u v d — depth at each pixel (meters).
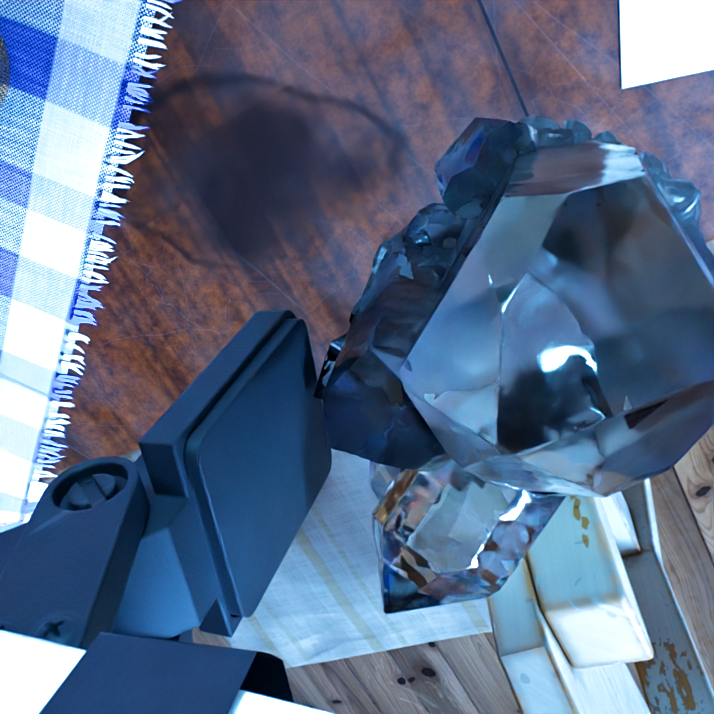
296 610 0.769
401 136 0.207
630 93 0.189
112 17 0.209
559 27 0.185
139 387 0.279
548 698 0.208
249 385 0.102
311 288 0.239
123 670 0.053
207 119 0.219
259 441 0.105
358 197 0.220
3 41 0.218
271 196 0.226
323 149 0.215
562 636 0.222
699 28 0.178
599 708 0.248
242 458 0.100
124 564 0.081
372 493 0.659
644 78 0.186
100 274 0.256
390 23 0.194
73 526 0.083
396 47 0.196
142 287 0.255
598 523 0.234
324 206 0.224
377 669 1.463
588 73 0.189
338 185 0.219
